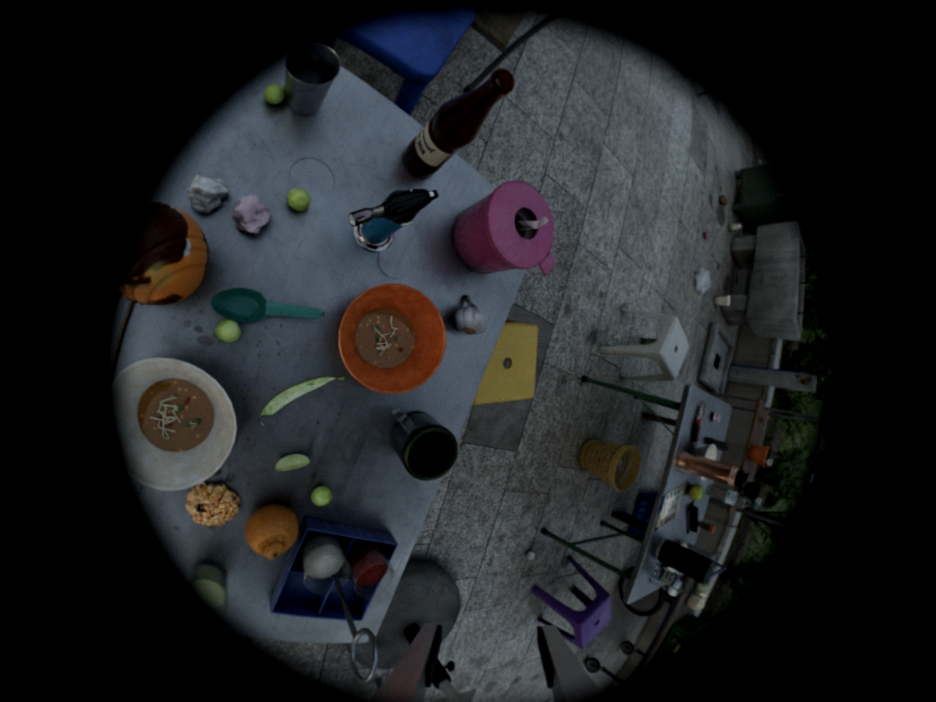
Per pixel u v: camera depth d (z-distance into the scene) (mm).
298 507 448
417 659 101
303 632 461
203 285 359
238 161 359
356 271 461
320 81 376
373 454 504
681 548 1116
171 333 344
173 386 338
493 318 604
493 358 891
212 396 353
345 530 468
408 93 608
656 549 1152
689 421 1157
